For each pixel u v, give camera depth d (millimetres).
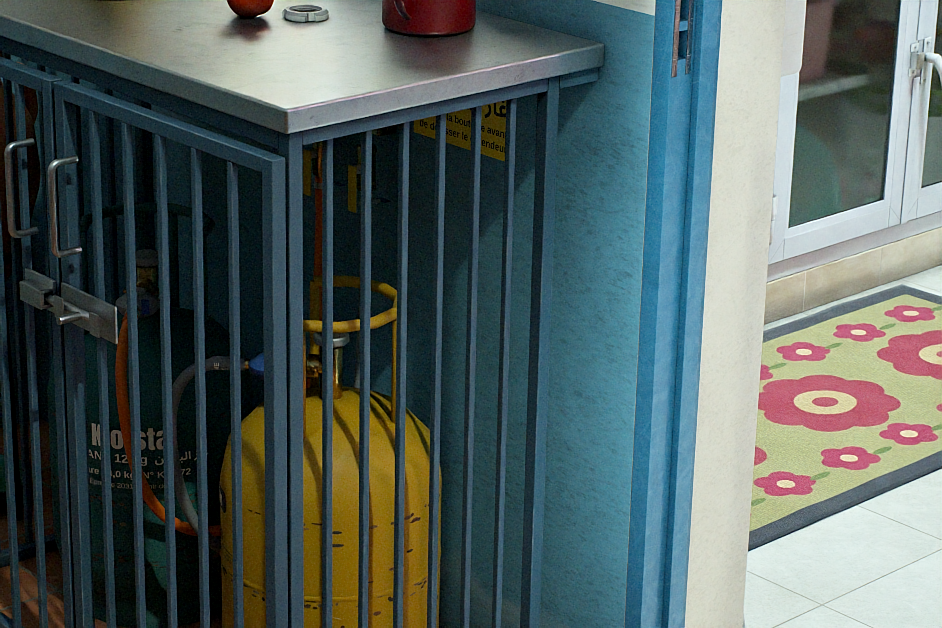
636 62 2915
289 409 2762
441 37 2957
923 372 4505
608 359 3071
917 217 4996
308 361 3107
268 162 2646
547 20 3016
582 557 3197
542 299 3010
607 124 2977
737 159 3060
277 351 2725
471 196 2892
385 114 2737
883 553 3762
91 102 2890
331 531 2877
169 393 2915
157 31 2954
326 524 2869
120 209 3441
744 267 3132
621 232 3001
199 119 2768
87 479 3129
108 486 3072
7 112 3440
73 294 3014
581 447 3149
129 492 3360
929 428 4245
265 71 2776
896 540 3808
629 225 2987
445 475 3379
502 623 3357
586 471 3152
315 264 3407
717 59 2931
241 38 2929
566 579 3232
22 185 3057
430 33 2949
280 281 2698
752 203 3106
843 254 4865
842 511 3909
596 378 3097
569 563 3220
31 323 3126
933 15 4838
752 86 3040
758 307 3177
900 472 4056
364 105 2697
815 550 3767
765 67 3048
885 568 3711
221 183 3632
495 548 3103
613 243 3016
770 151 3103
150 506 3315
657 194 2938
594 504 3155
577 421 3143
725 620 3322
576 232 3063
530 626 3172
